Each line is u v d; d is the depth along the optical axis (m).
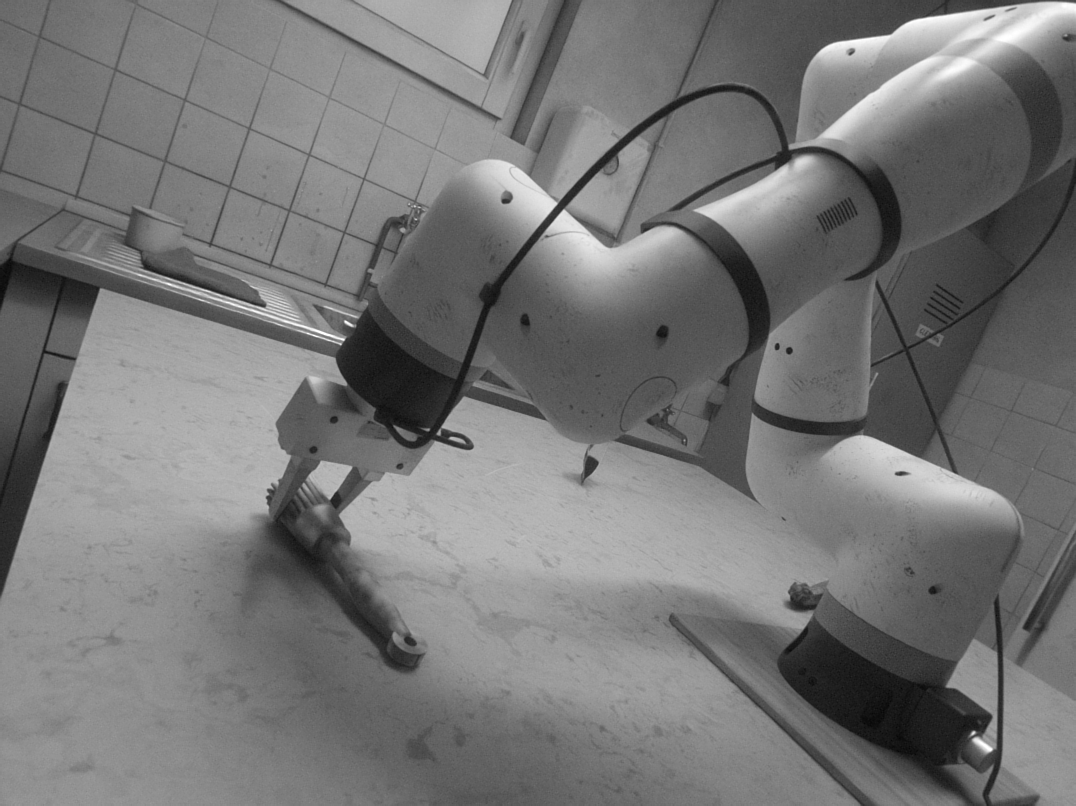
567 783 0.440
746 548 1.231
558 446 1.421
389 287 0.509
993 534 0.627
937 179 0.464
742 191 0.473
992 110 0.467
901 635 0.647
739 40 2.295
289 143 1.823
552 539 0.869
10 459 1.273
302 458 0.558
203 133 1.732
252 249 1.867
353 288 2.015
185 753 0.344
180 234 1.590
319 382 0.544
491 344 0.467
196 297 1.310
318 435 0.540
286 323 1.420
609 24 2.089
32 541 0.453
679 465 1.801
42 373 1.252
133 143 1.676
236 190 1.803
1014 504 2.366
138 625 0.419
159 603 0.447
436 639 0.541
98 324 0.959
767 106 0.430
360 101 1.864
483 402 1.549
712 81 2.301
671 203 2.382
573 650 0.613
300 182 1.865
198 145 1.736
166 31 1.632
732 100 2.356
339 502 0.620
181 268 1.410
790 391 0.772
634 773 0.477
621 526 1.048
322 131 1.848
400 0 1.945
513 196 0.475
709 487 1.669
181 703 0.374
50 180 1.627
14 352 1.223
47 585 0.419
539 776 0.435
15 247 1.207
